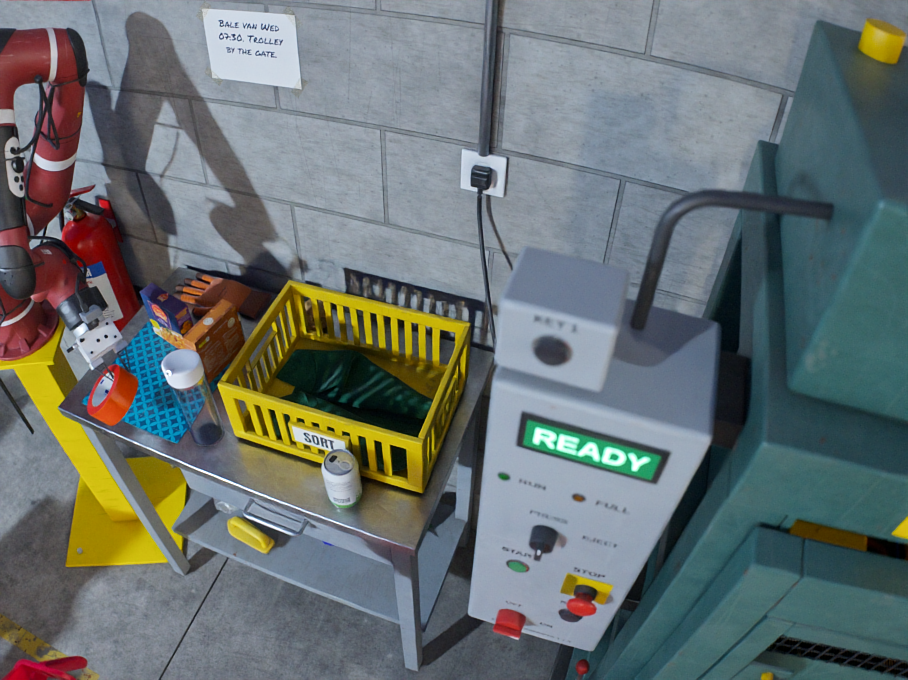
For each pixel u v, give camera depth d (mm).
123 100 1397
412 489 1247
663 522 688
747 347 719
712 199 561
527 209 1258
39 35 1039
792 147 777
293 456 1306
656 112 1044
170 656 1777
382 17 1086
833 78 621
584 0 960
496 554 851
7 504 2080
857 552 601
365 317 1407
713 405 611
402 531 1201
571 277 577
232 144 1385
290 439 1319
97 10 1246
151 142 1458
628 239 1226
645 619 862
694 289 1248
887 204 442
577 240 1267
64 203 1402
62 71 1093
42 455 2239
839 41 682
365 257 1481
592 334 545
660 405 608
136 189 1584
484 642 1871
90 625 1814
